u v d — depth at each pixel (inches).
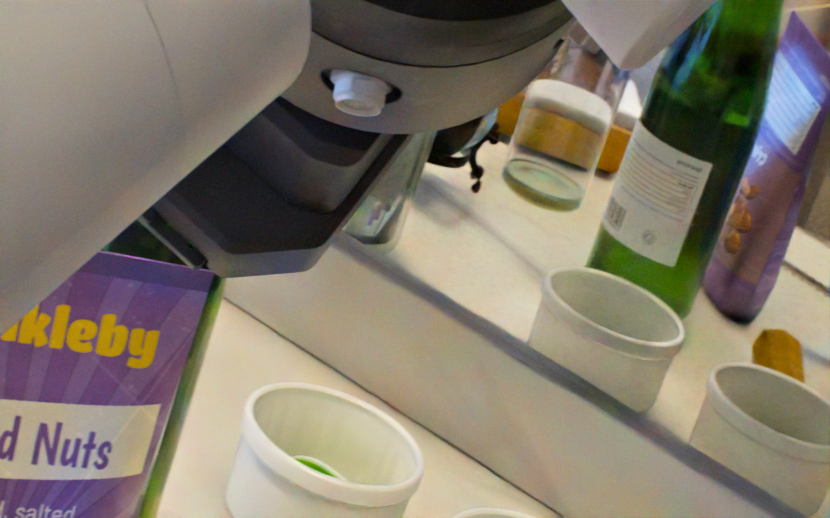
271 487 40.60
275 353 48.32
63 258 11.31
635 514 45.42
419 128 17.78
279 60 11.87
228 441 44.13
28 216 10.85
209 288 33.00
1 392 32.11
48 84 10.71
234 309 49.53
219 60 11.43
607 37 13.35
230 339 48.14
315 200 19.56
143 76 11.08
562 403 45.88
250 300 49.41
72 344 32.38
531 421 46.31
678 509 44.91
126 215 11.62
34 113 10.69
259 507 40.83
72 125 10.85
